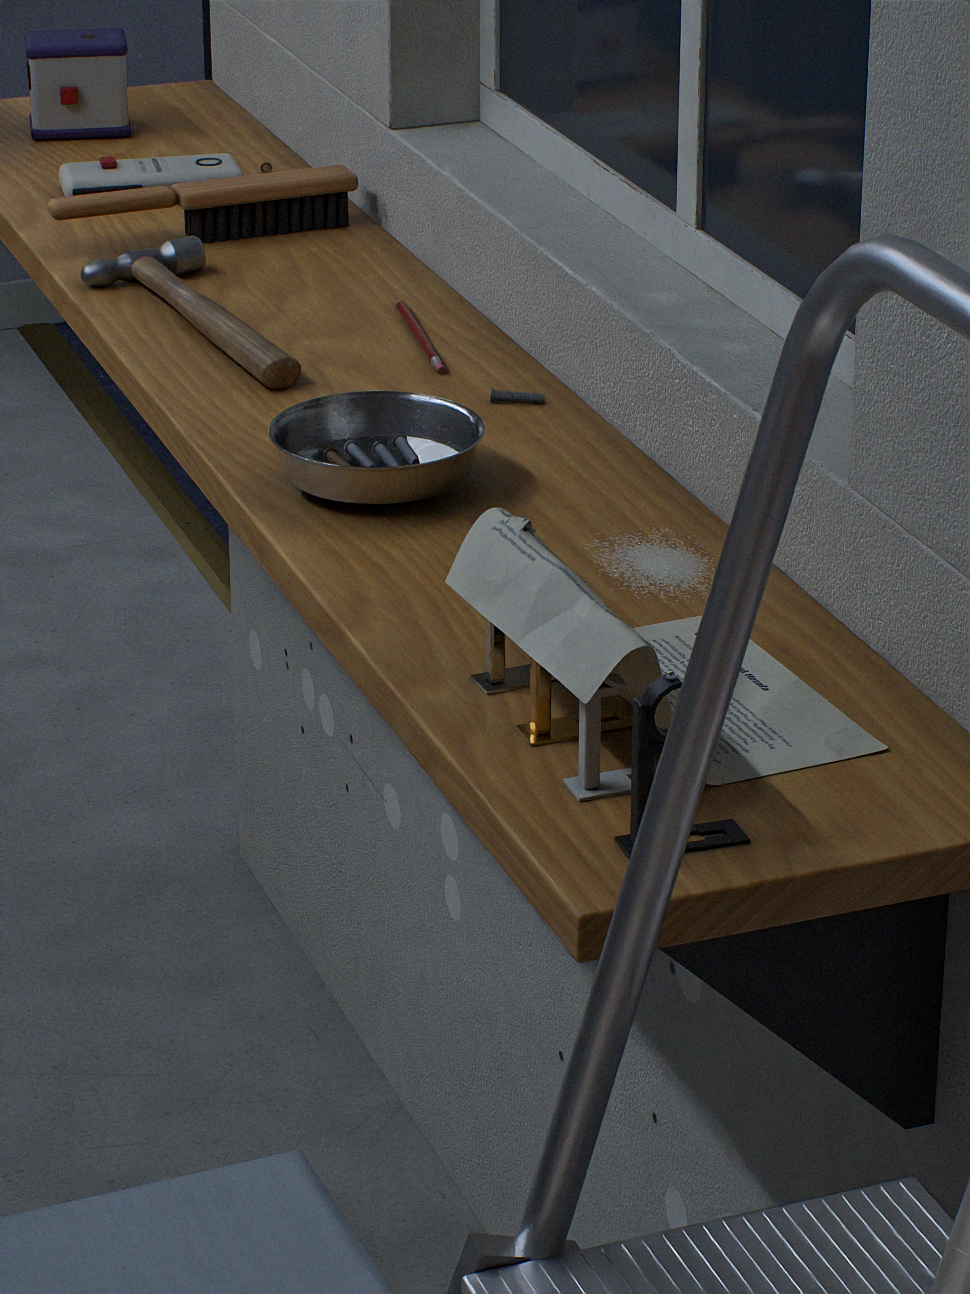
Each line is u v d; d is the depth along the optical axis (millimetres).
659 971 2475
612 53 2521
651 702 1759
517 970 2794
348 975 3303
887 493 1990
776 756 1900
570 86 2613
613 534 2207
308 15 2952
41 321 5298
